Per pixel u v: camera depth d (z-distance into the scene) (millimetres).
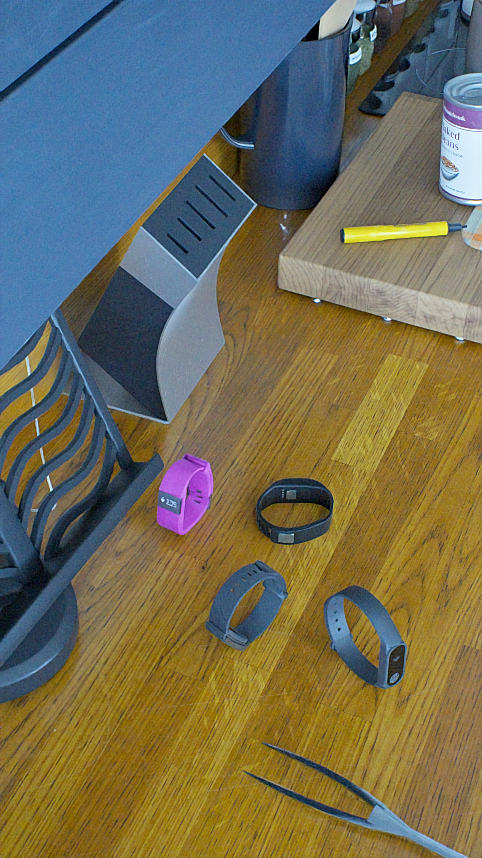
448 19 1754
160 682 923
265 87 1305
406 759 879
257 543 1026
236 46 486
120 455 949
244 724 897
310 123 1323
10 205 361
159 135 443
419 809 850
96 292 1194
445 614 975
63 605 938
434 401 1161
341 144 1381
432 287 1213
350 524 1044
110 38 389
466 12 1749
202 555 1015
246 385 1173
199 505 1049
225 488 1072
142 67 415
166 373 1111
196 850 825
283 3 520
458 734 894
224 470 1088
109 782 861
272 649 947
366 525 1043
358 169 1372
